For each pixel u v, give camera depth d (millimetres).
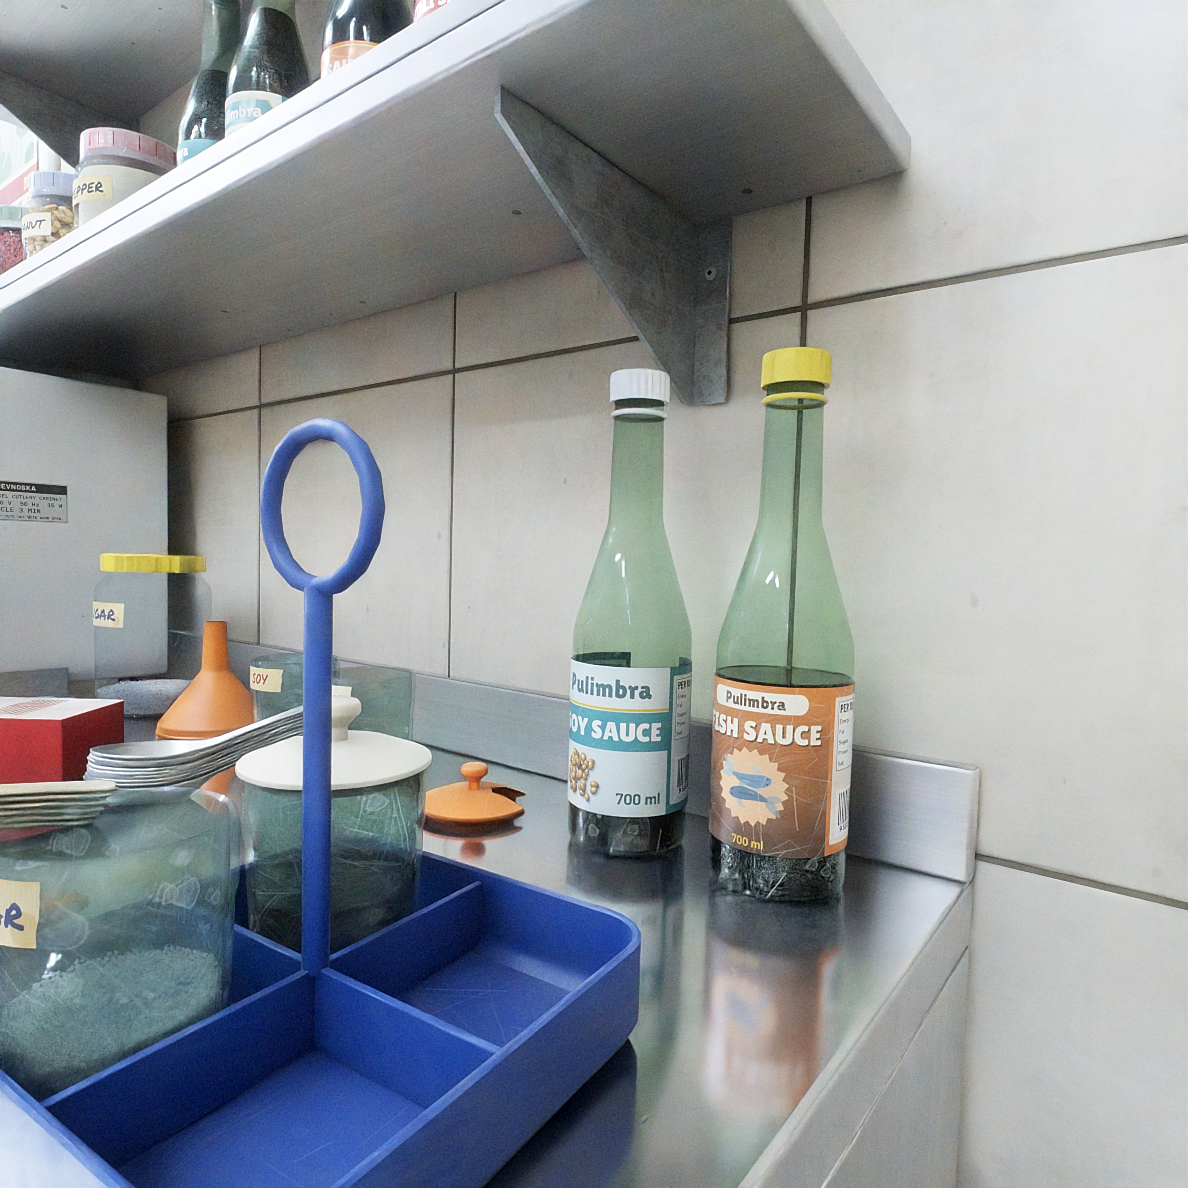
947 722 414
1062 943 384
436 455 656
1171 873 357
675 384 476
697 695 507
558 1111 225
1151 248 356
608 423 545
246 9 764
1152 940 362
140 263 581
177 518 946
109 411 828
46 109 908
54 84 898
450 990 275
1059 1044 386
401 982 271
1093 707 374
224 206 479
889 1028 291
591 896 368
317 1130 207
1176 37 347
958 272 405
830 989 294
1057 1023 386
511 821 469
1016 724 394
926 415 416
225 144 455
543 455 583
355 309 678
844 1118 255
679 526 512
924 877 402
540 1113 209
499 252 540
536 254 542
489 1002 269
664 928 339
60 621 803
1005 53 389
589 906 279
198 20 782
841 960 315
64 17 783
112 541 838
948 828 397
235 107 565
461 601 642
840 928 343
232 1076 218
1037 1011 392
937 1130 366
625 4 294
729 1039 261
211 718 650
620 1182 200
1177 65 347
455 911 293
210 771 494
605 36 313
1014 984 398
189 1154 198
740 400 483
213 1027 212
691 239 481
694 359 491
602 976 234
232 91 571
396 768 276
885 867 414
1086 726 376
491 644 622
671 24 305
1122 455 364
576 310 560
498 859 410
